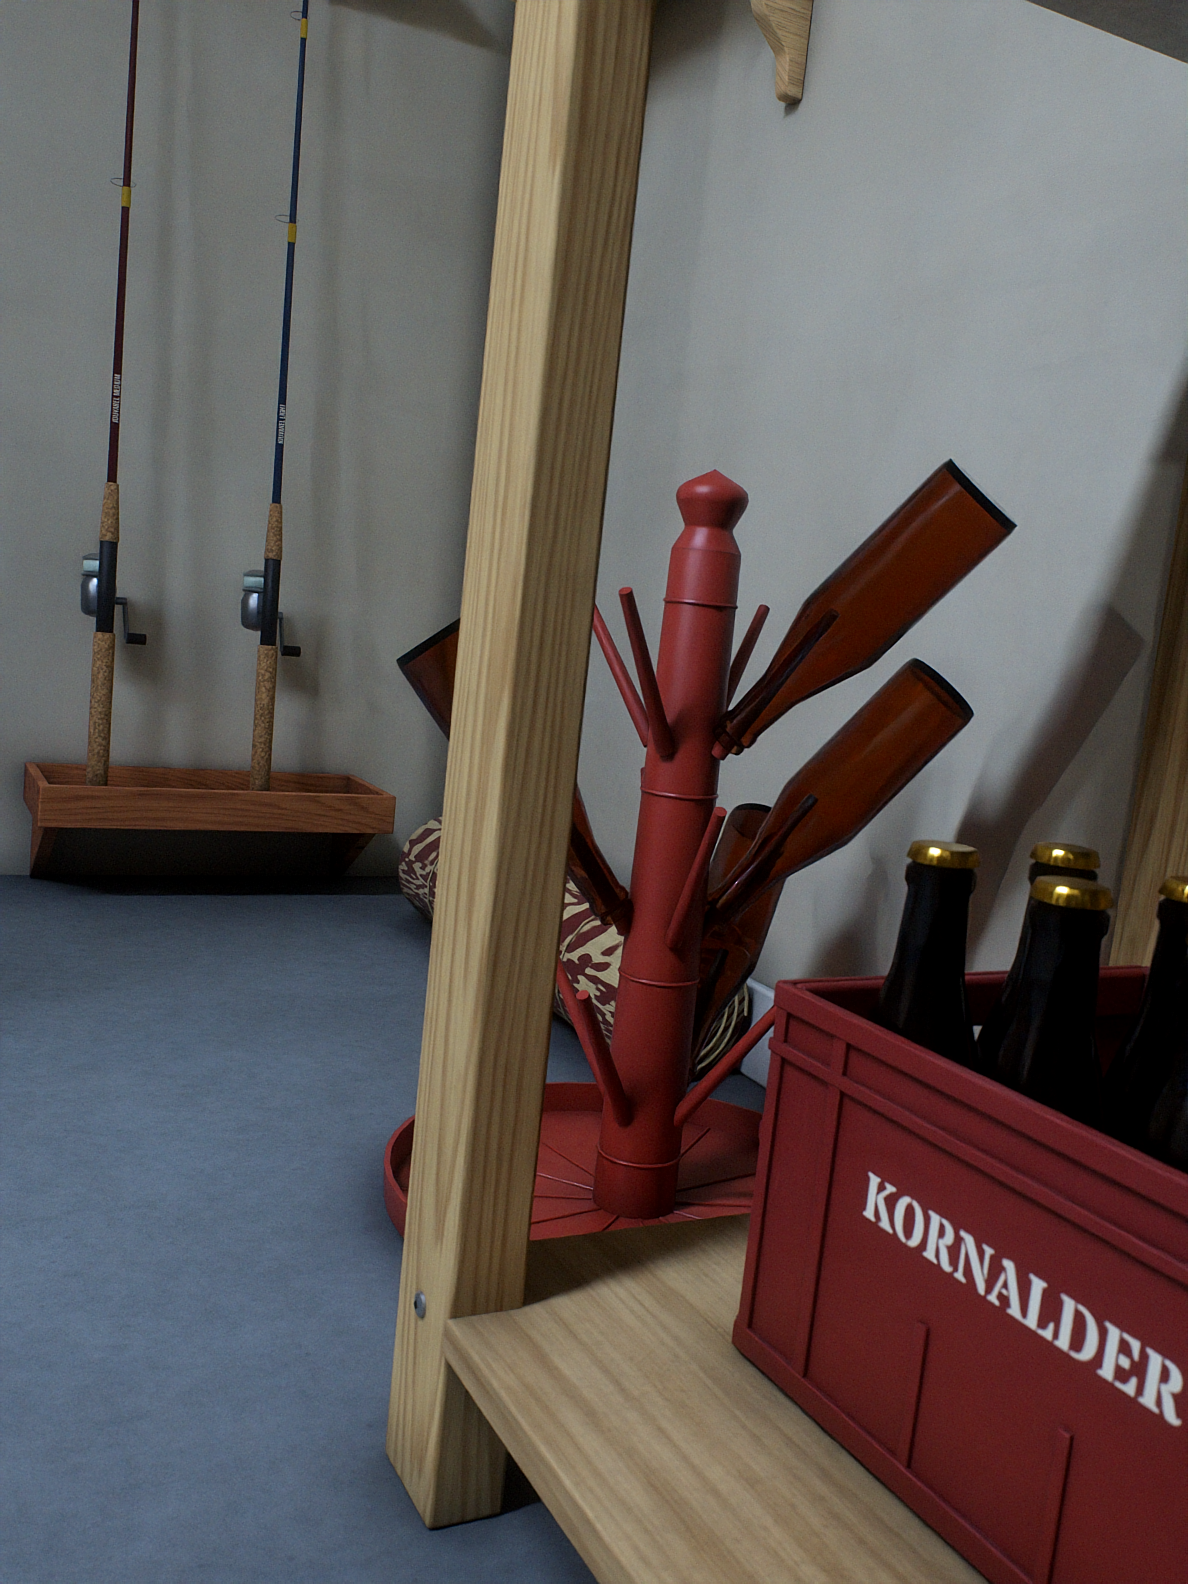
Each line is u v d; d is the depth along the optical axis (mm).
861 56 1243
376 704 2021
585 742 1678
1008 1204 486
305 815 1799
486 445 622
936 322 1142
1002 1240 488
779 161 1352
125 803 1695
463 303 1984
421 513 2005
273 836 1984
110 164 1752
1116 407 972
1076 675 997
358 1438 707
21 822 1829
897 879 1162
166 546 1855
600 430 592
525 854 608
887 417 1194
